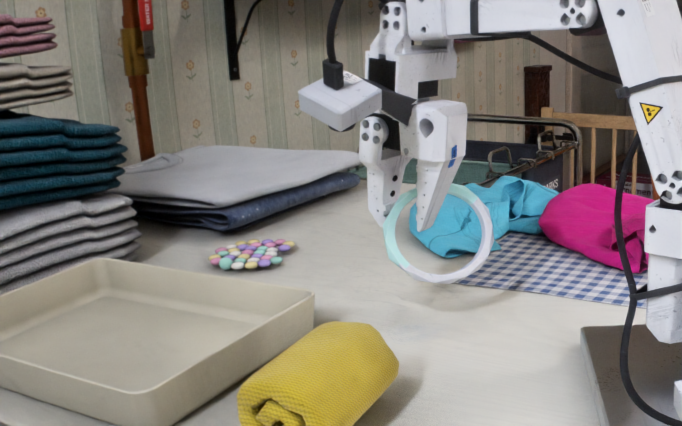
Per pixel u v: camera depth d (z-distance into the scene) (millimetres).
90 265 552
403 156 525
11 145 511
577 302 593
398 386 450
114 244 609
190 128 1112
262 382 344
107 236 614
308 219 801
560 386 459
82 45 890
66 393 378
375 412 419
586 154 3124
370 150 498
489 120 1776
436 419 415
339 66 405
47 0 823
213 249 692
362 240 733
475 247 705
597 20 402
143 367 446
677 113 394
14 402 393
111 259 558
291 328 483
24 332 482
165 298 548
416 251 704
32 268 534
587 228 730
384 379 403
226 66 1165
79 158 572
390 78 458
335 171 868
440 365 480
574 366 486
